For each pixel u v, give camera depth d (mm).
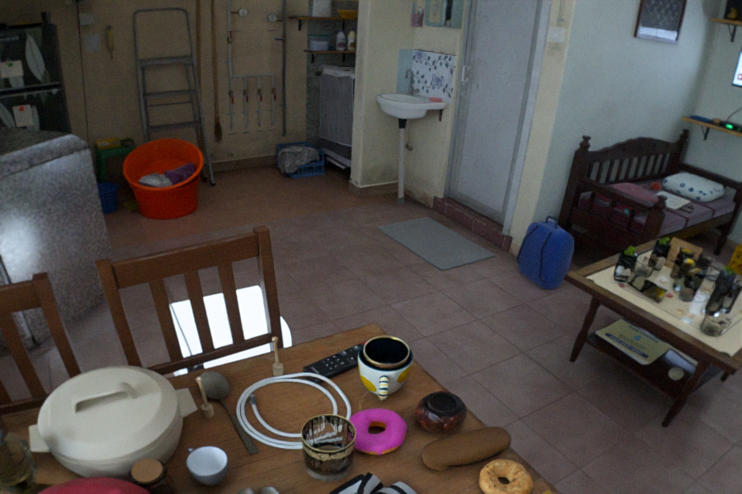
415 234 3222
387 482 748
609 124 2778
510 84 2787
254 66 3921
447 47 3065
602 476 1519
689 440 1652
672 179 3002
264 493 708
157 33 3403
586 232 3200
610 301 1732
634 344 1966
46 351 1952
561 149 2661
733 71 2904
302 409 892
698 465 1536
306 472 758
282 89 4103
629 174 3154
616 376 2011
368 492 690
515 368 2058
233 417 849
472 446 780
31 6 2850
